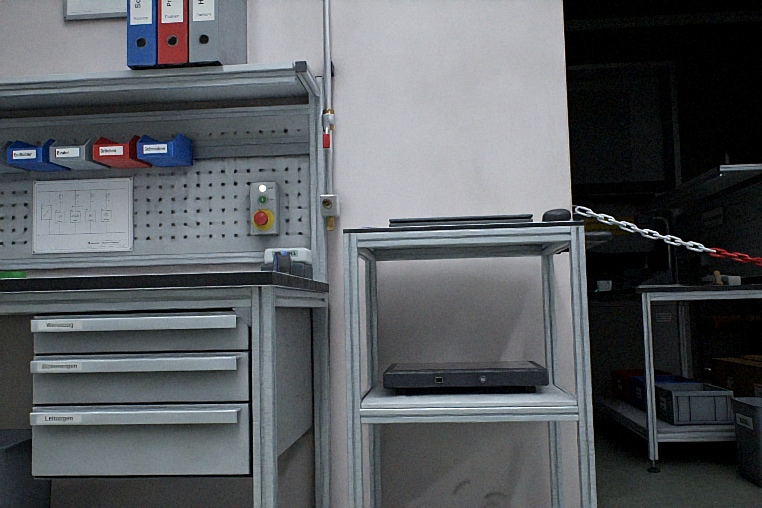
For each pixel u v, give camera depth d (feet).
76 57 7.430
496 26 7.093
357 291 5.234
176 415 4.591
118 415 4.622
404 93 7.119
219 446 4.665
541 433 6.769
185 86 6.463
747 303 26.252
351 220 7.068
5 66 7.487
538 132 6.982
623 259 25.596
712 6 25.955
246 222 7.045
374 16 7.202
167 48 6.330
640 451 13.368
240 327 4.712
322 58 7.214
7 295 4.835
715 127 26.813
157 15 6.403
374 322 6.680
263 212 6.759
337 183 7.107
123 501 7.047
